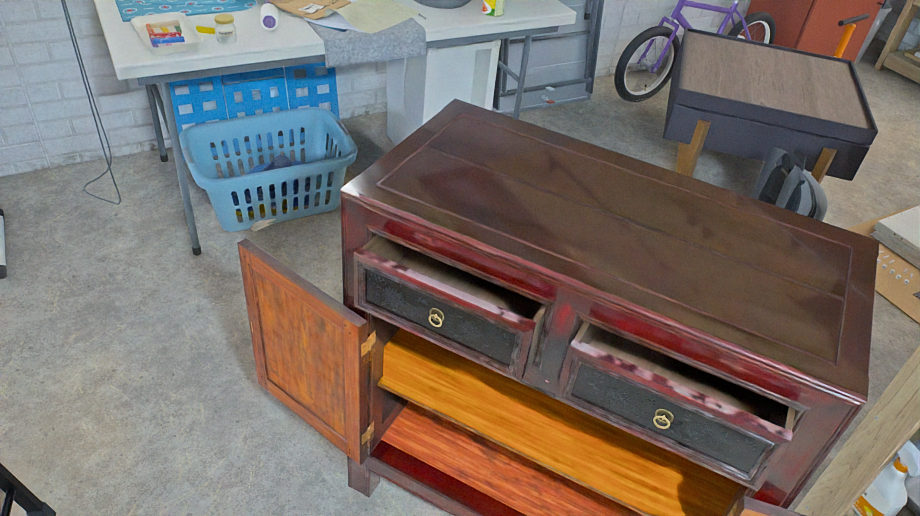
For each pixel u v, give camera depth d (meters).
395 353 1.580
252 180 2.335
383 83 3.190
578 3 3.262
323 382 1.542
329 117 2.681
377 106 3.251
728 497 1.365
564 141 1.391
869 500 1.695
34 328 2.088
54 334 2.078
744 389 1.173
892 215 3.003
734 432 1.001
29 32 2.393
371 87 3.173
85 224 2.476
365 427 1.546
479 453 1.736
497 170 1.287
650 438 1.083
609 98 3.623
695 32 3.233
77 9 2.420
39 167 2.690
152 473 1.762
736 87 2.808
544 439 1.434
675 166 3.158
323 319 1.405
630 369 1.032
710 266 1.126
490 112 1.455
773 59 3.073
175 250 2.415
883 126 3.677
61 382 1.948
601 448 1.429
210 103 2.859
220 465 1.798
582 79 3.447
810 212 2.410
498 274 1.127
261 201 2.459
